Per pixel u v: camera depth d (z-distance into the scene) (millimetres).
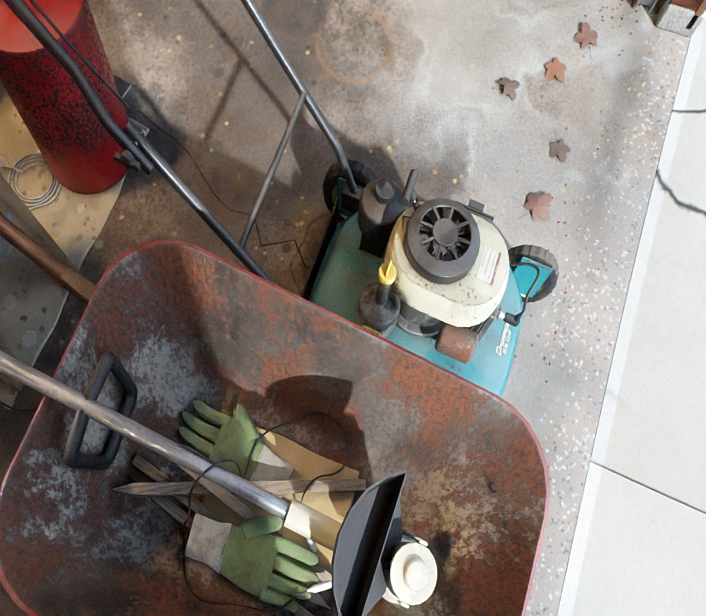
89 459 746
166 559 894
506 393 1347
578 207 1476
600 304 1407
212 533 824
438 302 1004
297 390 895
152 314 822
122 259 749
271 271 1427
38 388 679
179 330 865
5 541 663
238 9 1638
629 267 1433
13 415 1329
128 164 831
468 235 1007
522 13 1635
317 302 1207
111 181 1469
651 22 1622
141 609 761
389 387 800
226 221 1463
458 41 1612
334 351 792
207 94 1564
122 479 855
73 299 1405
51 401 706
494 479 763
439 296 996
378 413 852
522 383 1353
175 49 1602
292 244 1446
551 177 1499
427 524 821
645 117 1545
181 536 903
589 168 1506
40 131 1299
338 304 1192
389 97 1564
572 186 1492
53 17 1125
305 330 785
